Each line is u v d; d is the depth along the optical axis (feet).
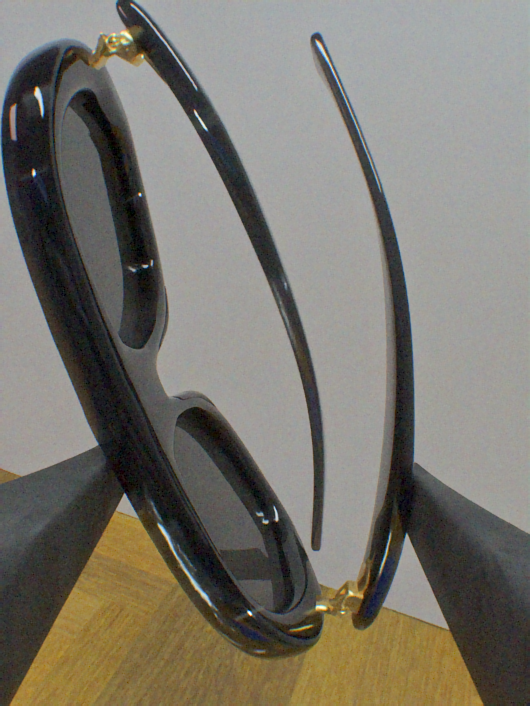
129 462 0.357
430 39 0.865
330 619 1.270
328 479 1.231
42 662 1.110
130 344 0.420
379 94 0.917
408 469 0.405
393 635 1.251
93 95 0.390
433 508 0.376
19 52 1.097
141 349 0.395
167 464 0.365
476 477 1.113
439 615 1.269
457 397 1.065
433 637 1.257
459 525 0.333
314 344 1.122
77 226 0.375
